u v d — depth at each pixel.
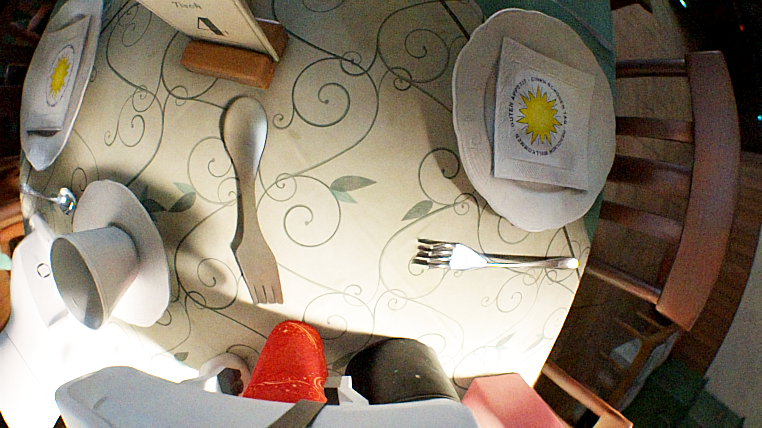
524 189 0.229
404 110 0.203
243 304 0.210
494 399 0.248
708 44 1.433
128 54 0.134
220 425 0.071
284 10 0.164
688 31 1.245
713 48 1.504
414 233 0.227
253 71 0.147
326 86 0.187
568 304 0.295
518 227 0.224
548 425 0.204
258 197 0.194
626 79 1.119
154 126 0.160
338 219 0.211
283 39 0.159
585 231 0.273
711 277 0.181
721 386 0.670
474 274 0.249
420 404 0.101
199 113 0.169
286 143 0.190
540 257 0.264
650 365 1.133
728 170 0.159
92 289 0.131
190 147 0.173
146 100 0.152
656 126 0.272
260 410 0.088
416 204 0.222
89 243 0.109
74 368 0.103
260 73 0.150
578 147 0.234
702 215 0.207
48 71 0.085
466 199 0.230
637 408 1.212
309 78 0.182
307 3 0.166
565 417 1.860
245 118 0.177
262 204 0.196
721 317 0.979
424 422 0.087
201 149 0.176
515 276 0.261
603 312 1.495
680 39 1.216
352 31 0.180
